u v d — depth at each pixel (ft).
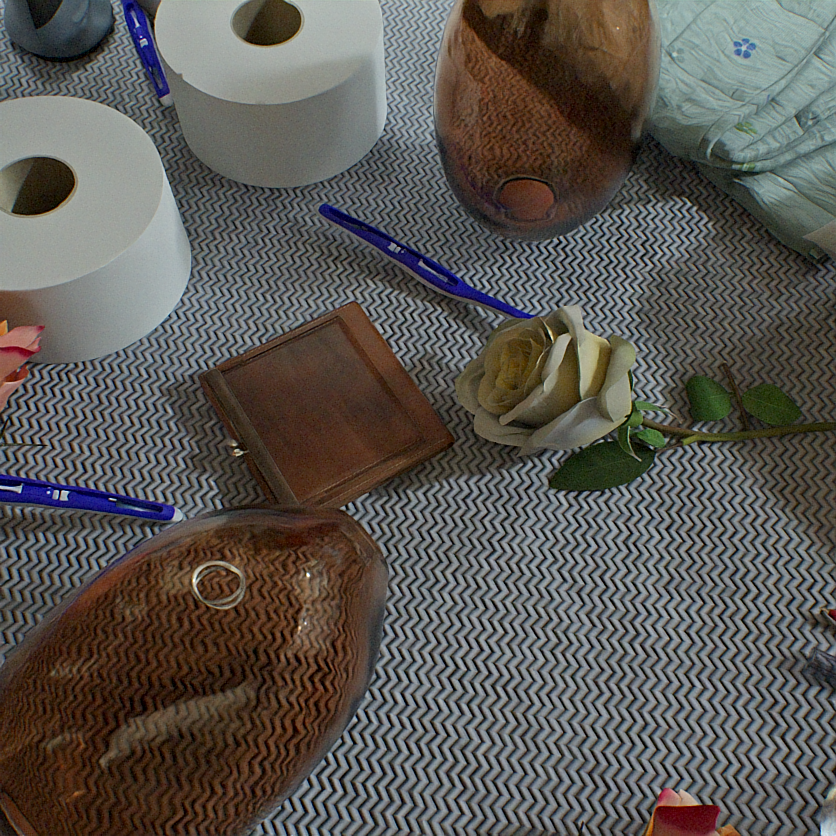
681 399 1.863
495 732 1.555
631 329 1.945
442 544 1.715
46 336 1.823
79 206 1.794
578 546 1.713
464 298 1.950
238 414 1.783
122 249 1.745
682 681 1.596
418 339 1.935
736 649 1.622
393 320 1.957
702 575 1.686
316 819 1.494
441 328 1.949
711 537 1.721
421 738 1.551
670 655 1.617
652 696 1.584
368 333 1.900
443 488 1.770
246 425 1.772
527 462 1.796
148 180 1.825
